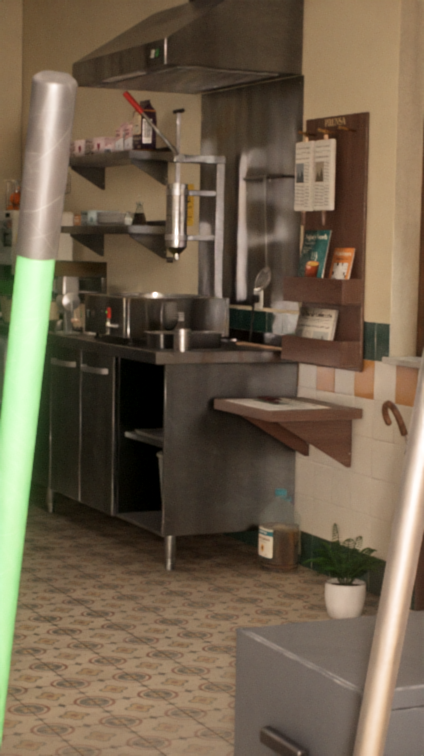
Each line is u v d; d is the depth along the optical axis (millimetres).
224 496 6356
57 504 7873
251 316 6836
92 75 6814
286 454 6465
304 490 6428
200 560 6540
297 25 6343
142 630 5329
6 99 9575
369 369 5944
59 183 911
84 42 8632
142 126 7497
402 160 5769
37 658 4942
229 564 6470
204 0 6579
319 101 6261
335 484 6195
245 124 6841
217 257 6979
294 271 6458
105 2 8337
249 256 6829
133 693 4577
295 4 6331
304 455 6371
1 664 1018
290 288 6285
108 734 4189
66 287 7207
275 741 2212
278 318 6608
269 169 6643
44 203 911
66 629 5322
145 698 4529
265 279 6696
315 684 2148
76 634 5256
